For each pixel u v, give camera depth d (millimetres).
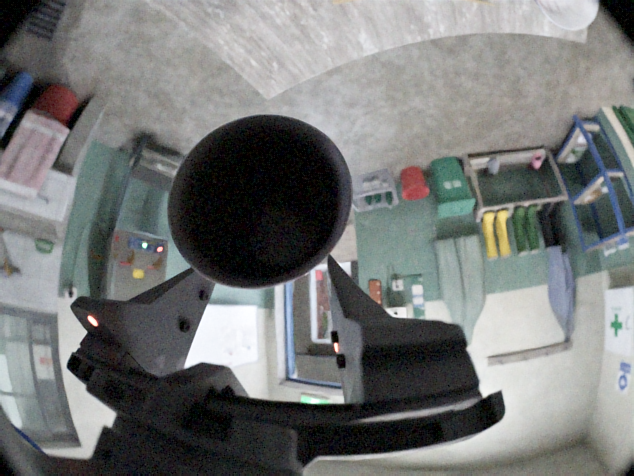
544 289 1226
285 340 2520
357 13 186
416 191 1880
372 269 2022
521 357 1210
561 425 771
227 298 2064
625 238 486
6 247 388
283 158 122
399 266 1906
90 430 626
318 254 86
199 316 109
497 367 1313
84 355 57
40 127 344
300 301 6624
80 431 553
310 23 205
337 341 89
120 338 58
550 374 1025
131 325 64
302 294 6635
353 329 58
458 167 1502
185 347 96
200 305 110
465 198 1435
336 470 1559
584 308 962
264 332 2447
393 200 2038
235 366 1958
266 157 121
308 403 56
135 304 67
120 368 54
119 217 981
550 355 1073
